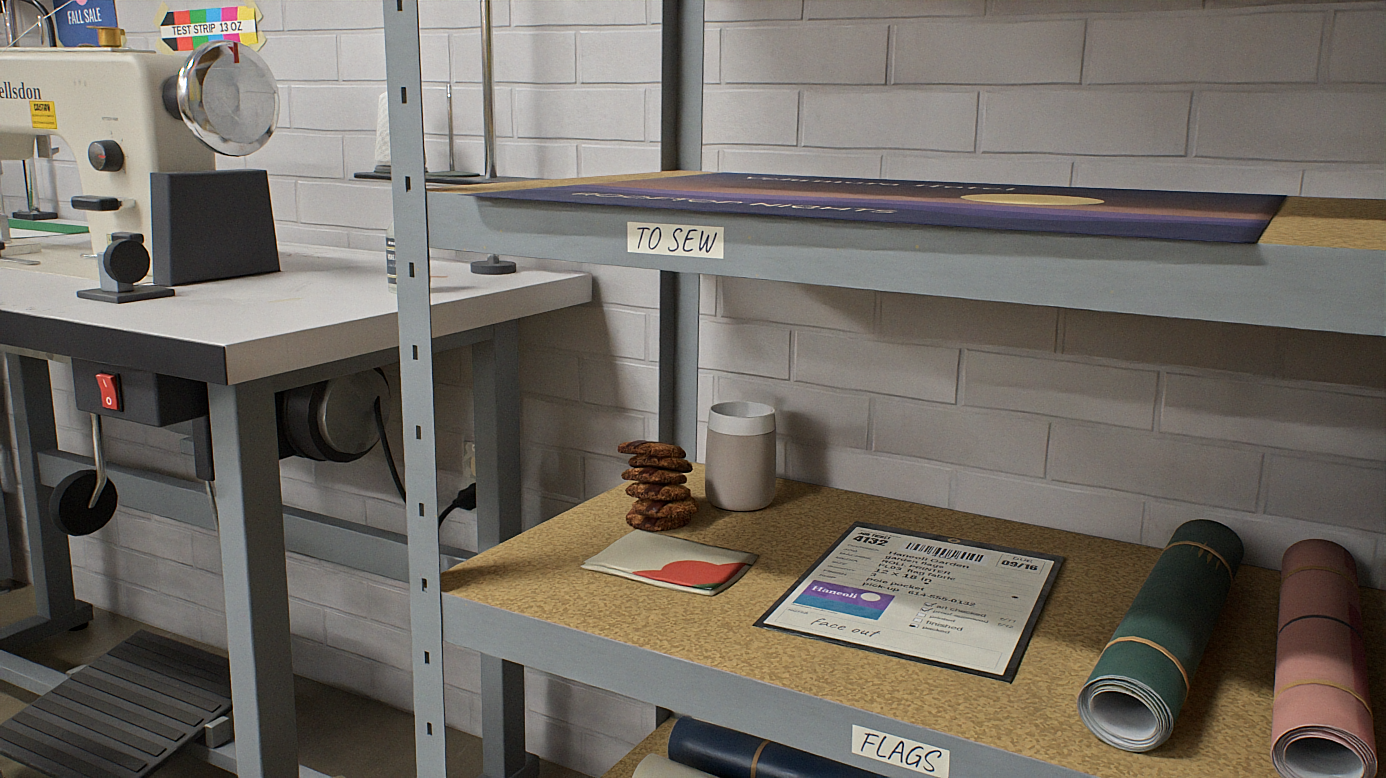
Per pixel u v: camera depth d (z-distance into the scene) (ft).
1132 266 2.420
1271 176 3.714
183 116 4.277
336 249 5.673
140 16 6.187
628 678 3.307
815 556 3.959
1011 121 4.074
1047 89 3.995
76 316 3.808
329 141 5.699
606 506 4.420
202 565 6.856
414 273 3.400
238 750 4.096
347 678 6.414
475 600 3.564
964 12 4.082
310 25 5.610
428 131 5.380
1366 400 3.707
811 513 4.382
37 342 3.854
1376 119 3.550
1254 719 2.954
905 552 3.985
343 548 5.631
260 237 4.764
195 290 4.371
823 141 4.431
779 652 3.255
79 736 5.412
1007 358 4.243
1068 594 3.688
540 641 3.447
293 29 5.670
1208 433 3.955
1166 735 2.740
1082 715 2.830
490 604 3.537
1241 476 3.931
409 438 3.541
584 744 5.642
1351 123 3.583
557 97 4.992
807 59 4.400
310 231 5.885
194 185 4.467
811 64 4.396
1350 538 3.807
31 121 4.800
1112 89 3.893
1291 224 2.721
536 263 5.221
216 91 4.320
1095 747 2.804
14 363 6.626
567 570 3.804
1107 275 2.447
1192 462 3.998
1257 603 3.654
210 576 6.839
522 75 5.059
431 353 3.432
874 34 4.254
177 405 3.756
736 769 4.714
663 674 3.242
